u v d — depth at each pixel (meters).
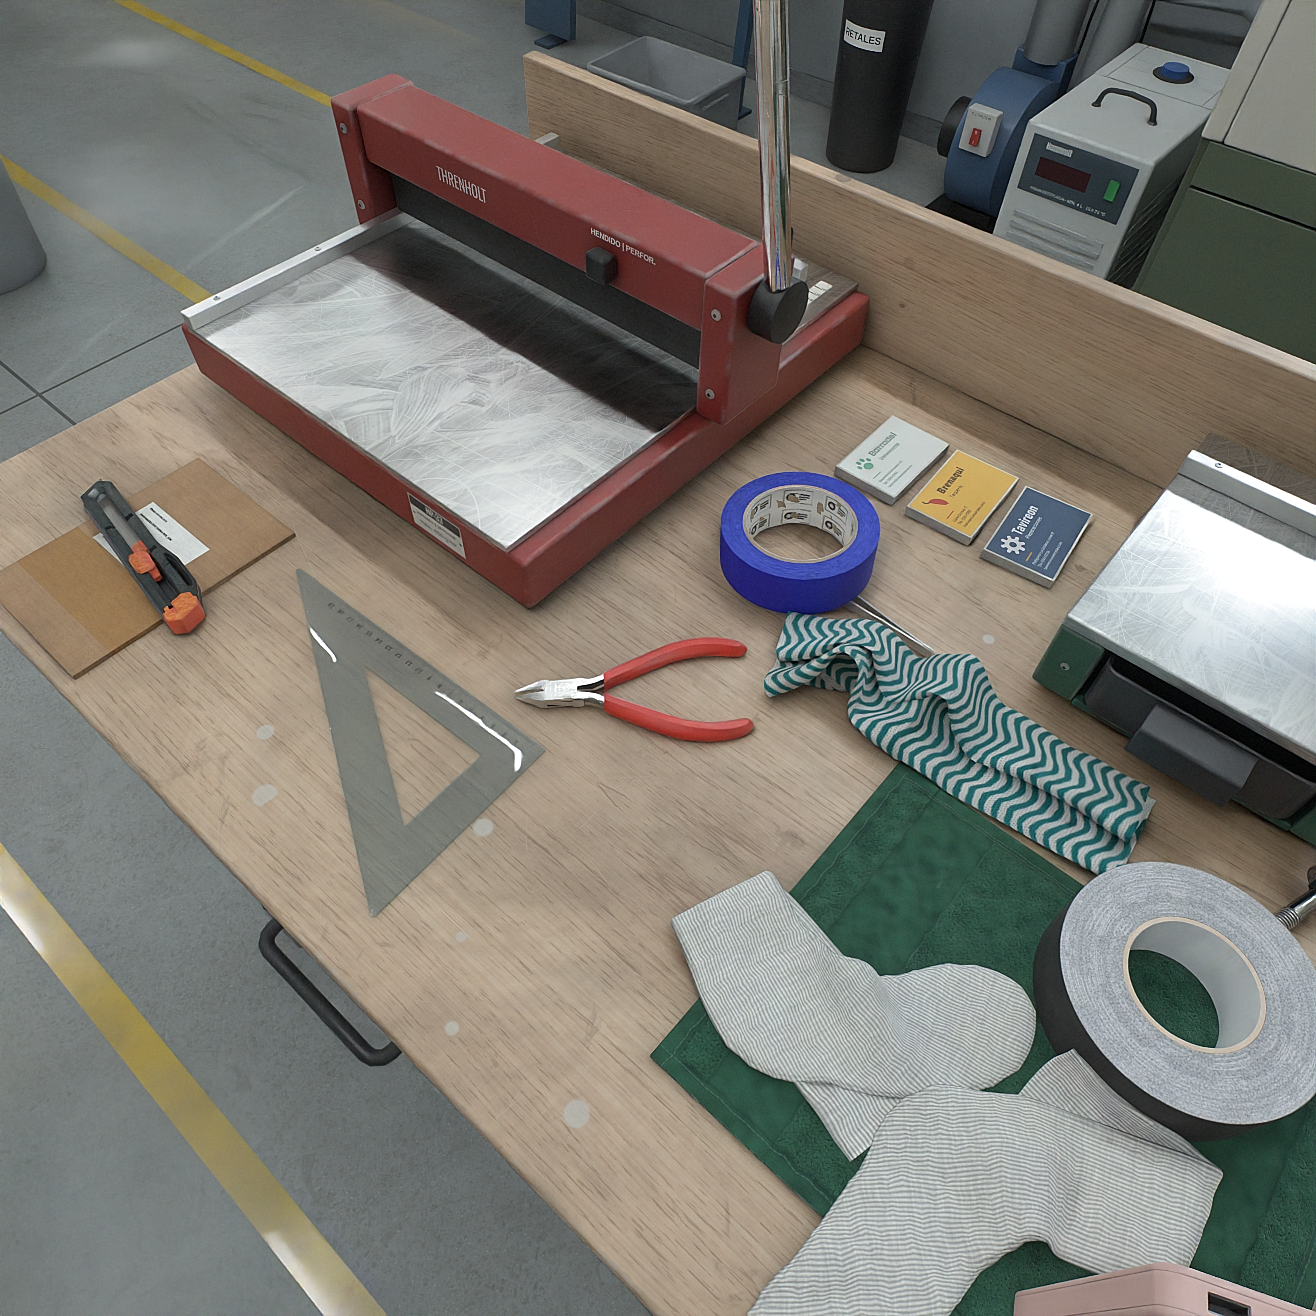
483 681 0.640
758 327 0.643
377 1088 1.303
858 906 0.545
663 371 0.739
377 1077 1.311
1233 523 0.629
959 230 0.751
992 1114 0.468
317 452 0.743
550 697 0.621
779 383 0.770
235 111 3.043
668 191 0.917
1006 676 0.650
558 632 0.666
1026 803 0.586
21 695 1.681
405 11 3.555
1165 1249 0.433
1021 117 2.381
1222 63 2.376
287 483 0.751
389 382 0.725
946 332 0.809
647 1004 0.513
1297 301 1.734
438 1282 1.171
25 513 0.726
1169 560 0.608
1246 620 0.579
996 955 0.529
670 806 0.585
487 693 0.634
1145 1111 0.460
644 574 0.700
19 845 1.509
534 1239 1.200
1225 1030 0.499
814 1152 0.468
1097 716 0.614
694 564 0.707
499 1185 1.235
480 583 0.692
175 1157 1.248
